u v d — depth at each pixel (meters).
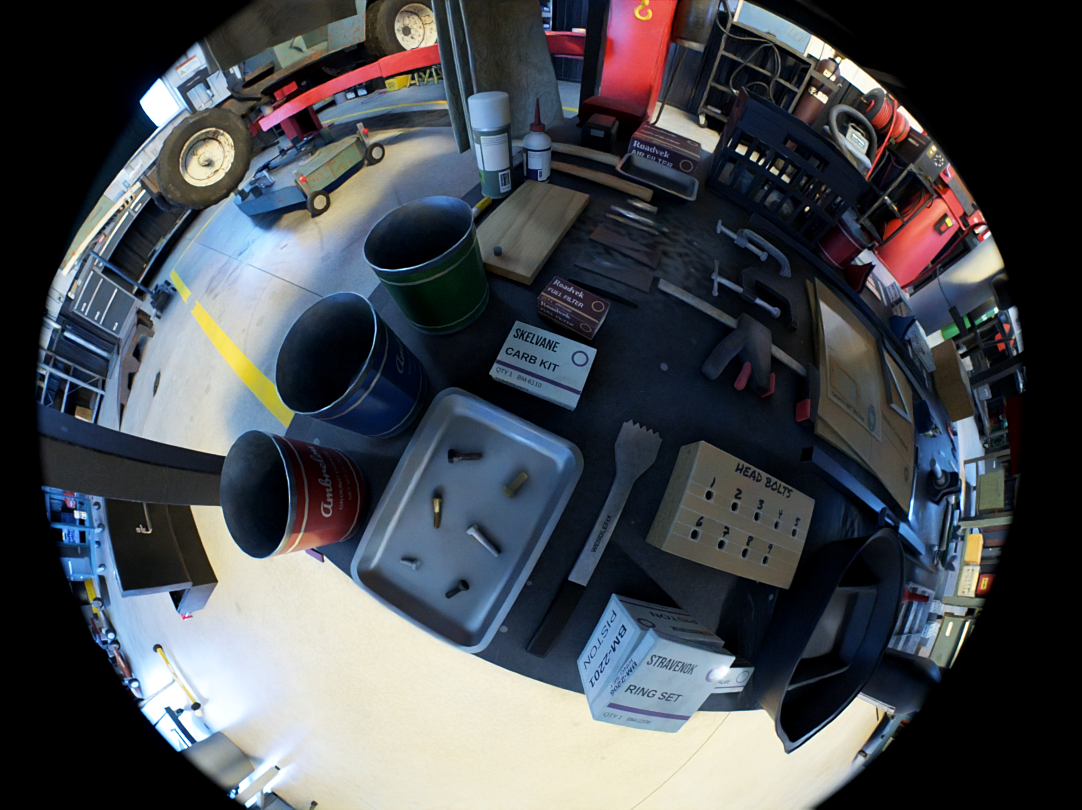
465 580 0.276
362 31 0.325
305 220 0.899
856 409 0.307
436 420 0.310
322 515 0.215
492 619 0.244
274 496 0.251
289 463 0.188
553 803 0.281
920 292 0.420
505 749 0.379
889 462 0.276
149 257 0.968
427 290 0.269
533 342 0.328
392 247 0.299
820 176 0.260
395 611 0.239
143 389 0.691
